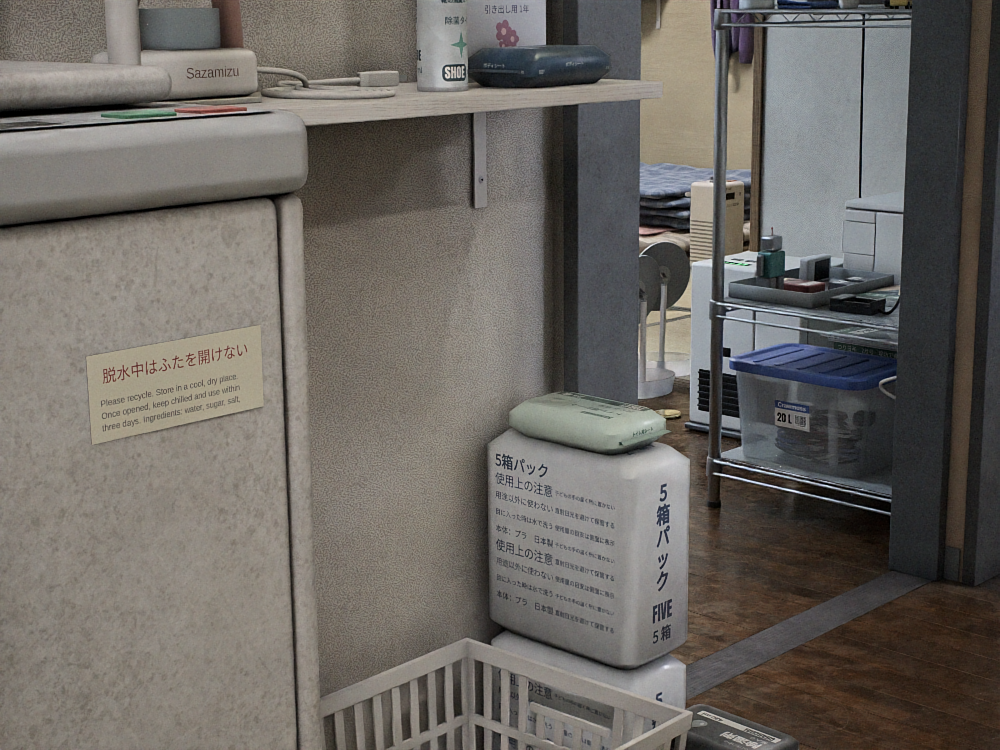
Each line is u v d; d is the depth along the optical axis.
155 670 0.993
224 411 1.001
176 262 0.962
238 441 1.013
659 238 6.499
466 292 2.005
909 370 2.942
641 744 1.758
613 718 1.951
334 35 1.804
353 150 1.846
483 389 2.050
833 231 4.050
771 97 4.110
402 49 1.877
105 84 1.009
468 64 1.783
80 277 0.918
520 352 2.089
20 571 0.917
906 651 2.664
